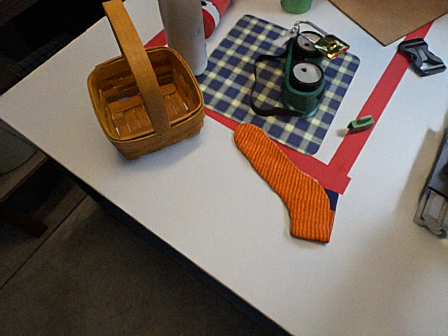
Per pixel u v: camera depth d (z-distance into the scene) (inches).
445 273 17.43
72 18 46.19
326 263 17.63
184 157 20.73
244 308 33.45
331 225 18.48
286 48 23.65
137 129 21.61
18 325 40.28
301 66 21.24
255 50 25.36
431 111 22.80
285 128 21.81
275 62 24.76
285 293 16.86
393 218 18.92
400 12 27.77
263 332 40.29
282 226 18.61
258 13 27.66
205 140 21.37
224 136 21.54
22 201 48.28
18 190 49.13
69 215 47.50
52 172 50.69
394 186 19.93
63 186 49.56
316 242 18.18
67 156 20.65
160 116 16.54
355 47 25.82
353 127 21.16
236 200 19.35
